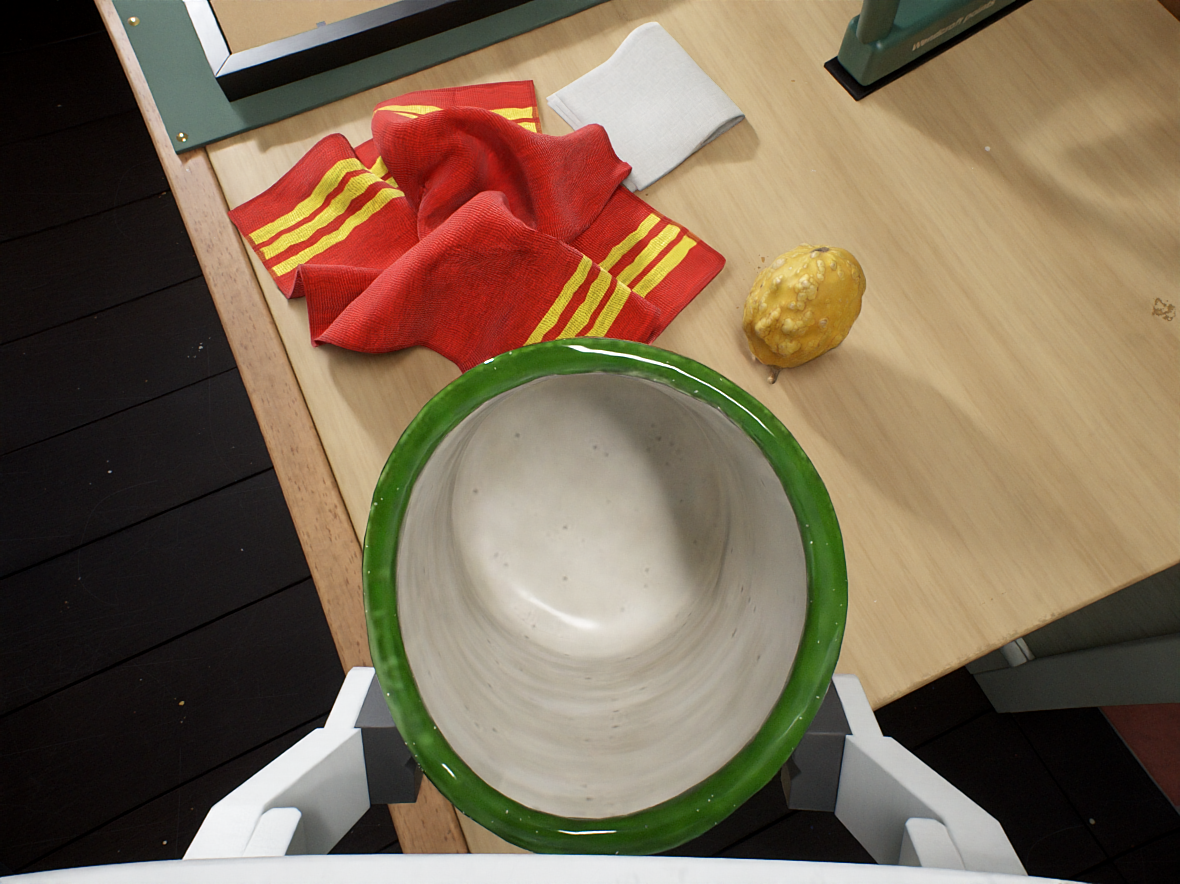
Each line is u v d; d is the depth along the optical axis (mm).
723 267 535
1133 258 533
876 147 569
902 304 524
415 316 486
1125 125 569
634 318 502
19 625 1357
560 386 218
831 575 133
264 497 1426
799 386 505
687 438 219
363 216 542
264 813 127
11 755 1289
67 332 1548
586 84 587
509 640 206
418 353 517
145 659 1333
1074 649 1055
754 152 569
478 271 483
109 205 1648
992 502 477
